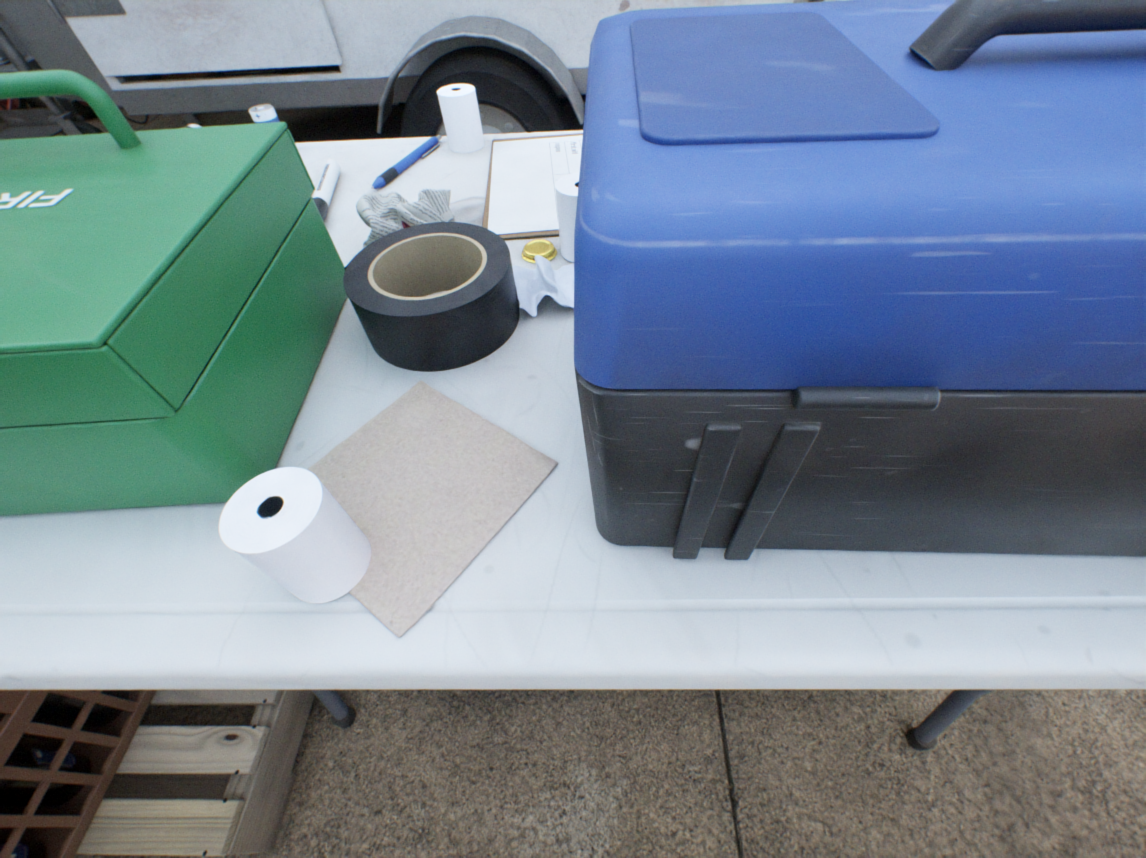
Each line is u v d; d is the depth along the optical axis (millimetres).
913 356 136
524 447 292
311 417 318
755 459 179
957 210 110
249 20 1469
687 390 152
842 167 120
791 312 127
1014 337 130
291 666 225
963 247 113
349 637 229
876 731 817
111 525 273
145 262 217
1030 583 231
